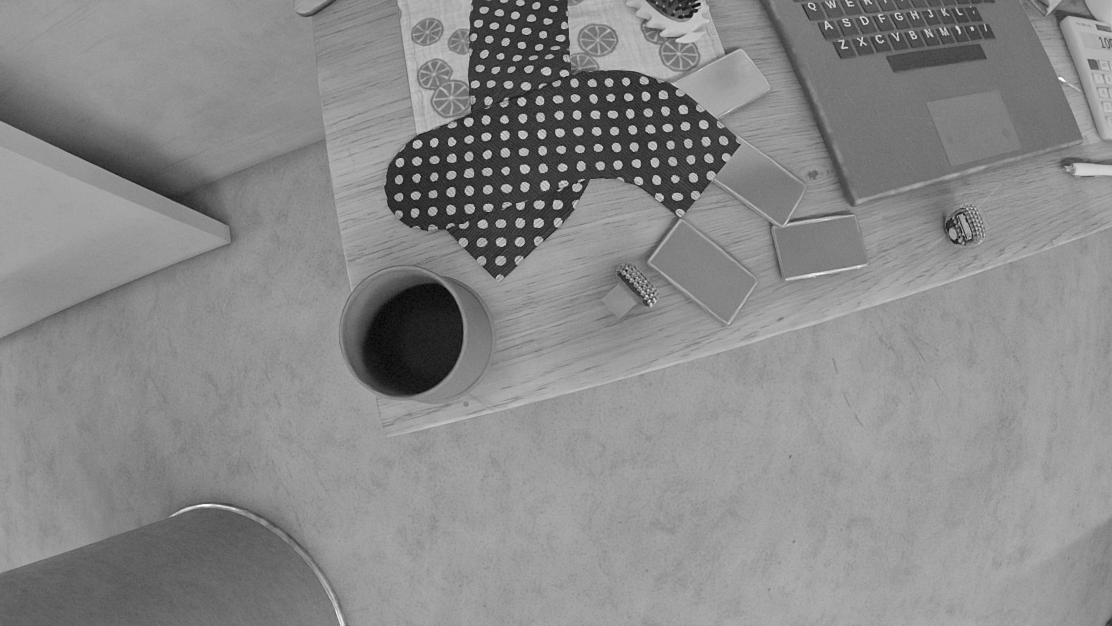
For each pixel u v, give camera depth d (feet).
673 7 1.482
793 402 3.892
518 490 3.860
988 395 3.873
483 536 3.834
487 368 1.396
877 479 3.834
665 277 1.475
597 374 1.474
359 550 3.828
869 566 3.777
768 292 1.487
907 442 3.854
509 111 1.507
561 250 1.501
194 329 3.973
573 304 1.489
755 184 1.496
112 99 2.583
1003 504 3.792
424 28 1.557
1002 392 3.873
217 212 4.049
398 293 1.375
